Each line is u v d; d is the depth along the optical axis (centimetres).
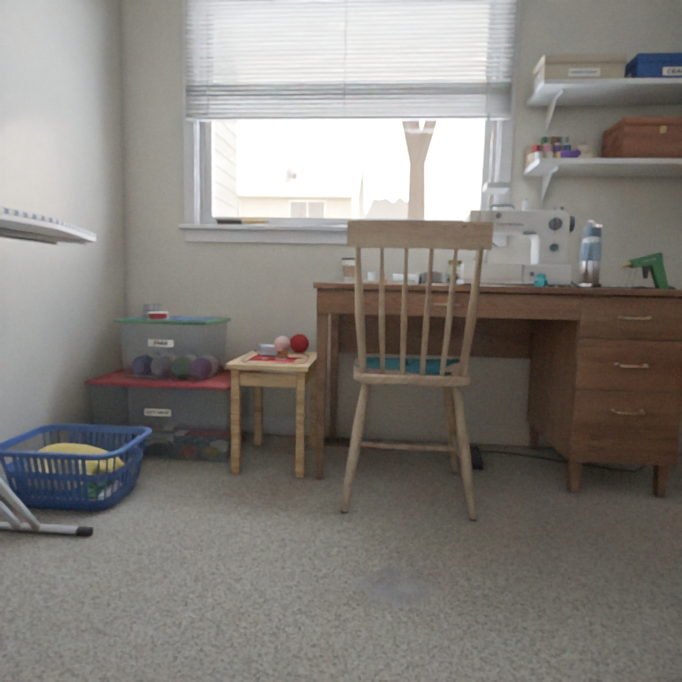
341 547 144.4
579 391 180.8
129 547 141.9
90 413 224.2
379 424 247.6
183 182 243.7
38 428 183.8
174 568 132.0
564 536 153.9
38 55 184.1
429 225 148.4
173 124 241.3
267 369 191.1
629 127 205.0
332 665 99.5
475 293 153.7
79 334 214.3
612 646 106.6
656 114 223.2
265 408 251.7
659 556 143.4
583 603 121.0
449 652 103.8
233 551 141.0
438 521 161.9
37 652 101.2
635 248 229.5
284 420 250.7
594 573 134.0
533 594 124.2
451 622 113.1
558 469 211.4
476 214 196.2
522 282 194.9
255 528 154.5
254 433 233.1
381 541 148.4
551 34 223.5
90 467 171.8
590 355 179.2
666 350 176.8
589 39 222.4
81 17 208.8
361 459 218.2
